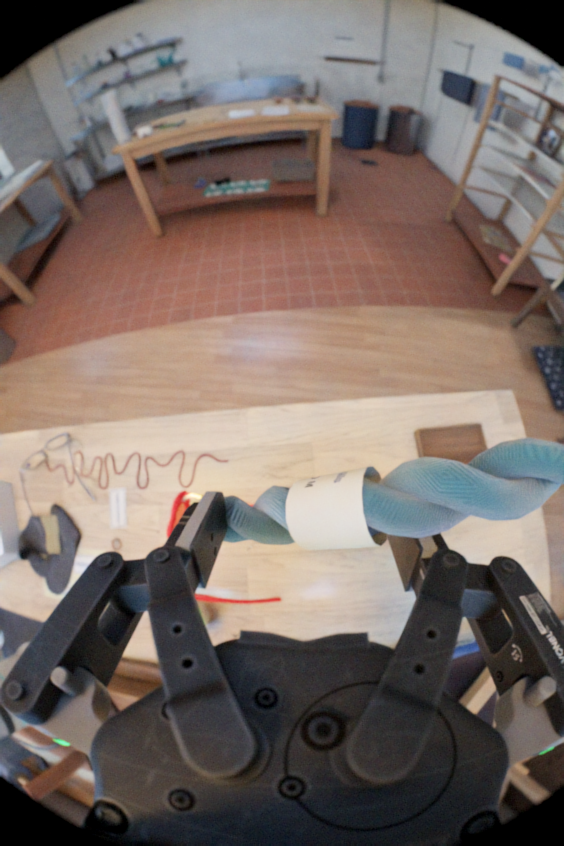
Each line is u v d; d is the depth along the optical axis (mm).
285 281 1677
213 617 349
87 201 2493
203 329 1571
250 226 1919
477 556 360
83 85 1307
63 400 1462
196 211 2064
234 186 1827
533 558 348
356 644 53
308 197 2066
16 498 411
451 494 70
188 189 1872
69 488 417
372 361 1458
